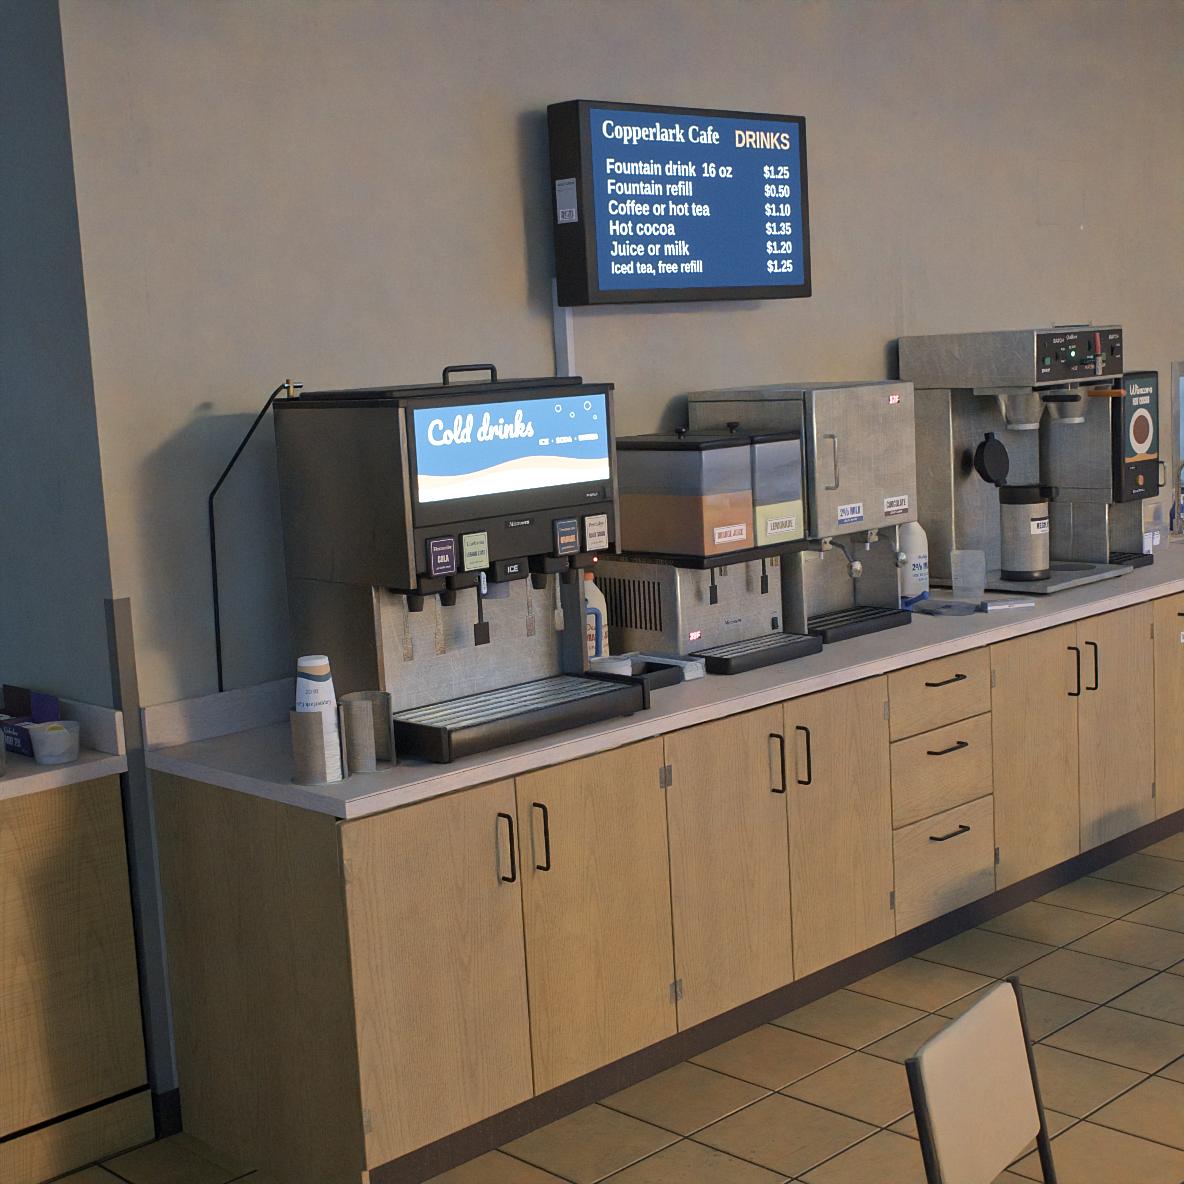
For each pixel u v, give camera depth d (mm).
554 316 4814
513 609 4183
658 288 4822
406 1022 3667
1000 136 6230
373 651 3833
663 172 4806
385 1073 3637
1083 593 5579
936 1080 2355
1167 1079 4154
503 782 3811
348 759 3729
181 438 4050
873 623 5057
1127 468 5941
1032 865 5302
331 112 4277
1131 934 5125
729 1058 4402
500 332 4692
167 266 3998
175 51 3977
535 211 4750
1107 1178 3691
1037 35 6350
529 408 3901
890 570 5223
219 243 4087
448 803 3708
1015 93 6277
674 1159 3879
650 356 5089
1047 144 6439
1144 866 5744
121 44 3885
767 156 5095
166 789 3991
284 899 3705
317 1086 3712
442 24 4493
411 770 3711
